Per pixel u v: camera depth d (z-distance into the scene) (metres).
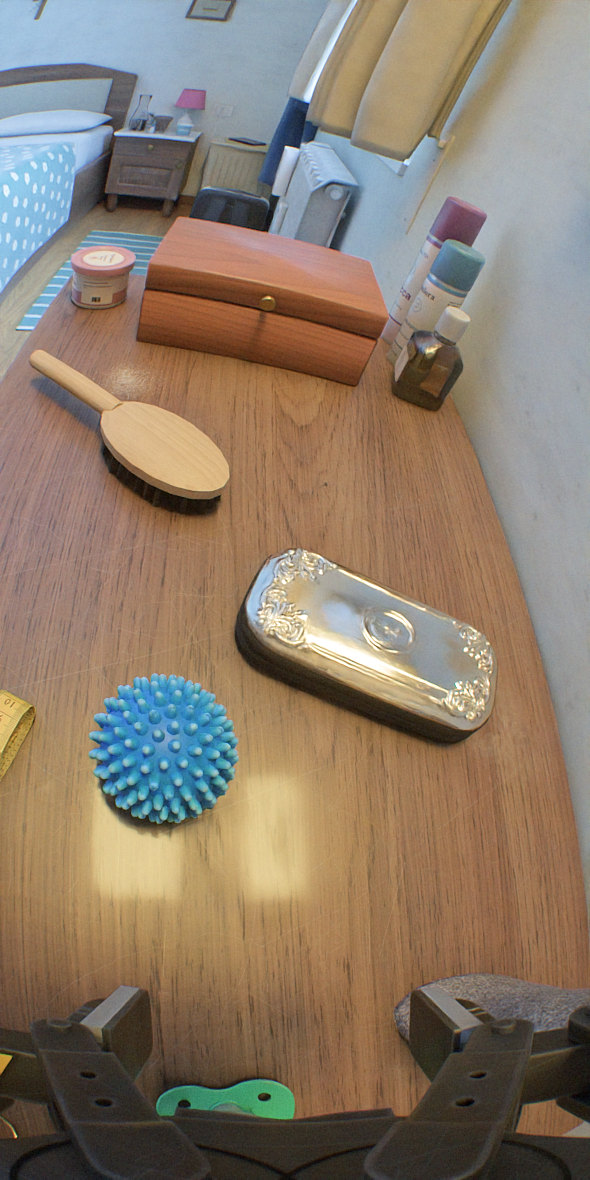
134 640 0.290
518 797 0.310
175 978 0.199
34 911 0.195
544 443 0.413
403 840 0.274
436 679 0.298
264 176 1.915
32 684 0.257
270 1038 0.192
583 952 0.256
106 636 0.286
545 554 0.405
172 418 0.350
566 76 0.295
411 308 0.497
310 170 1.048
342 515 0.393
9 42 1.147
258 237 0.463
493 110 0.451
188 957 0.207
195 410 0.408
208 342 0.447
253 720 0.288
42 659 0.266
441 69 0.412
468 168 0.531
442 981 0.227
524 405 0.442
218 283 0.395
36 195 1.360
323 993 0.213
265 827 0.257
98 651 0.280
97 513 0.327
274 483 0.390
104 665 0.277
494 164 0.469
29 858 0.209
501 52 0.396
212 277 0.390
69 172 1.571
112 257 0.432
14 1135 0.102
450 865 0.273
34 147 1.405
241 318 0.427
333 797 0.277
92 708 0.262
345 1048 0.196
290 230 1.138
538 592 0.409
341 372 0.482
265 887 0.239
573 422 0.377
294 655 0.284
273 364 0.472
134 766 0.201
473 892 0.266
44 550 0.301
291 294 0.409
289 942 0.226
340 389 0.486
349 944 0.233
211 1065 0.175
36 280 1.717
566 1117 0.173
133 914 0.211
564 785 0.325
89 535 0.317
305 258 0.459
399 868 0.264
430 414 0.513
